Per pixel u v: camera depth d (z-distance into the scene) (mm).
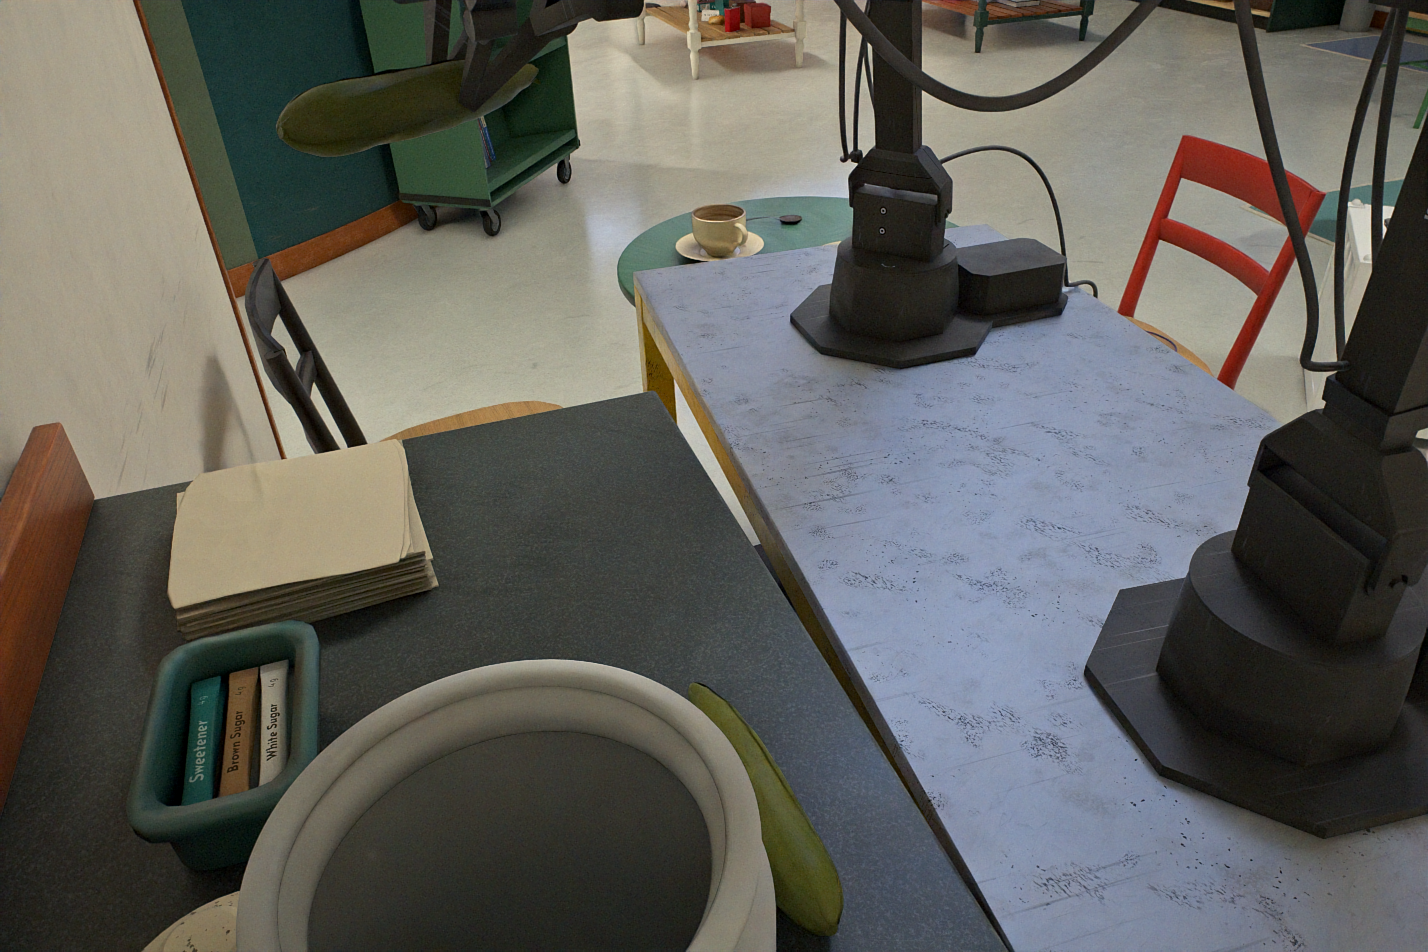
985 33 6802
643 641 636
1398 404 497
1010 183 4198
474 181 3705
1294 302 3154
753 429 921
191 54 3108
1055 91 352
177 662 562
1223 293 3227
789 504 821
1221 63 5851
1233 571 607
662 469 800
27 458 711
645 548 715
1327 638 555
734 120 5170
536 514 754
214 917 351
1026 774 588
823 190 4204
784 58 6362
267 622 649
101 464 937
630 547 717
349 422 1697
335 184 3669
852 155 1025
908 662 667
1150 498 811
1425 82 5337
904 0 878
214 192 3296
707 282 1206
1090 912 515
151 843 523
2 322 781
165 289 1350
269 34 3296
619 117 5297
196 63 3128
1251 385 2731
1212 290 3249
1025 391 962
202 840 491
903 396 962
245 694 557
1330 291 2603
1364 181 4070
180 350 1358
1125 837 551
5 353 774
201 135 3207
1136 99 5247
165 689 545
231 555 662
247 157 3350
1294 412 2607
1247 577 602
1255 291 1768
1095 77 5673
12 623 601
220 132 3252
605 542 723
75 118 1104
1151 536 770
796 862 454
